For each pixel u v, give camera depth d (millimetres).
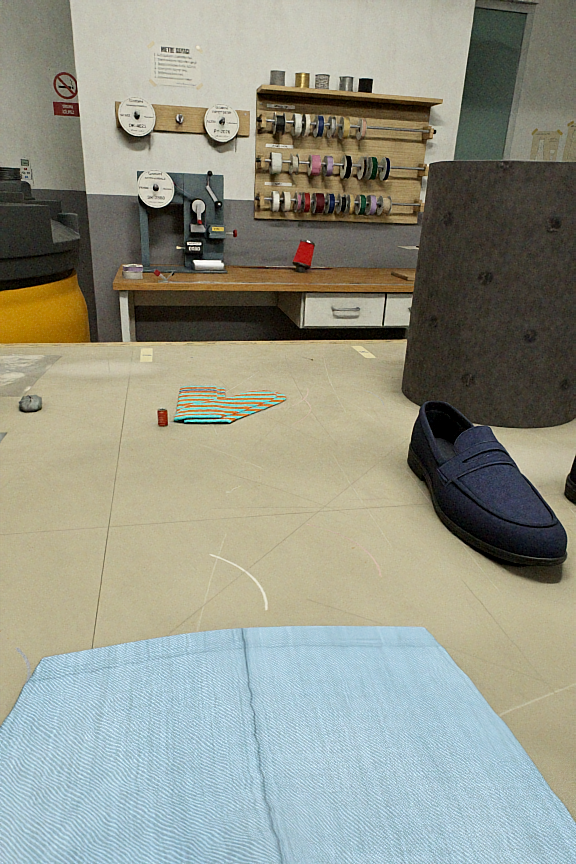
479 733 394
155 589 527
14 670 433
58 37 3232
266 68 2520
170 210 2662
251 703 410
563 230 822
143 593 521
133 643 460
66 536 600
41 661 439
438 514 665
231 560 573
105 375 1111
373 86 2634
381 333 3108
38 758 365
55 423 880
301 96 2567
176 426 888
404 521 655
